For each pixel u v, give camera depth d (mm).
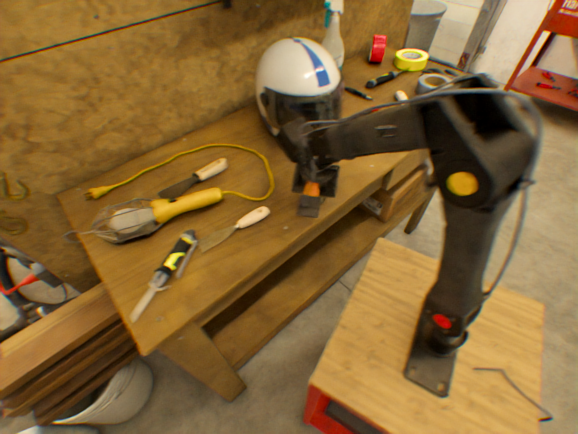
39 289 1626
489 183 274
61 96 687
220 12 817
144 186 813
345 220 1358
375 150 391
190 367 758
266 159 871
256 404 1252
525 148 290
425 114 289
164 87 833
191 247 665
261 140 931
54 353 802
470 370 518
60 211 840
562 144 2286
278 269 1206
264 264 655
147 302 580
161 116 877
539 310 581
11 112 645
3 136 659
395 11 1320
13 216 766
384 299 605
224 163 828
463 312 415
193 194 699
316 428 1193
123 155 868
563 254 1669
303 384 1294
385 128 357
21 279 1669
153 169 857
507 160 278
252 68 992
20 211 770
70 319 861
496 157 275
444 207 343
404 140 343
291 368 1336
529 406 482
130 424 1220
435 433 463
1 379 764
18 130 671
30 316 1127
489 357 530
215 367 881
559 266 1622
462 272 378
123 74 746
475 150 269
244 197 751
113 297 605
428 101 280
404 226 1828
